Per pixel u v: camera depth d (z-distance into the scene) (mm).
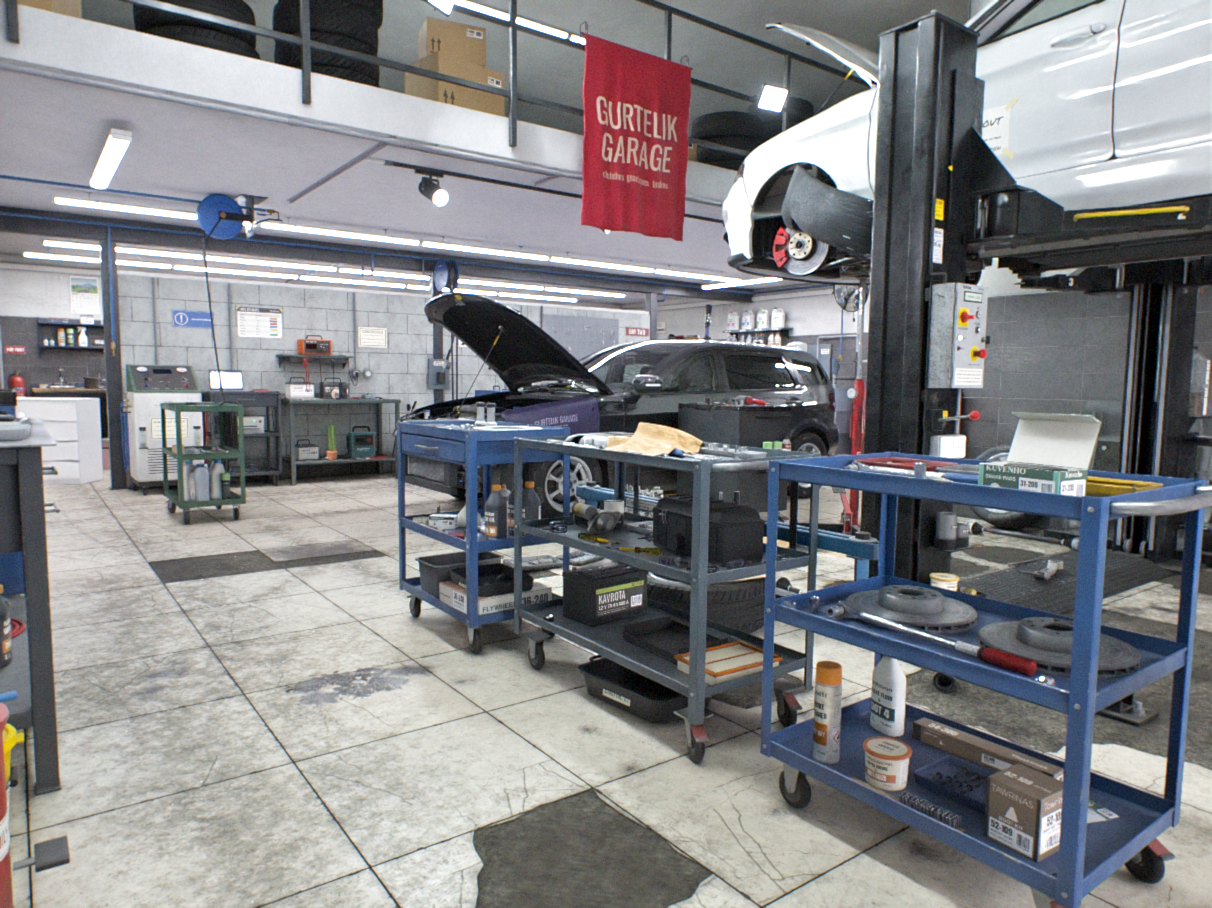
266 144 4970
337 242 8543
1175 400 4782
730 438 5732
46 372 9910
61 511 6316
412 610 3628
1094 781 1879
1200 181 2905
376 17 5081
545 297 13093
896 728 2146
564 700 2706
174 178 5855
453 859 1803
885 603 2020
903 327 3257
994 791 1659
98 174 5350
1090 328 5719
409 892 1686
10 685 2208
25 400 7816
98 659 3043
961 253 3294
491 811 2006
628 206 5670
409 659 3083
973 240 3243
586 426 5892
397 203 6602
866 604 2052
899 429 3293
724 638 2584
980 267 4758
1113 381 5616
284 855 1811
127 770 2191
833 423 7740
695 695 2207
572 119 10000
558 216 7048
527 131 5273
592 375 6095
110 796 2055
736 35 6245
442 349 9413
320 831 1908
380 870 1760
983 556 5083
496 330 6404
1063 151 3247
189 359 7853
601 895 1690
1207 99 2843
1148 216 2953
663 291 11318
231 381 7912
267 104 4326
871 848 1866
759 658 2454
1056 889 1472
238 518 5993
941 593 2170
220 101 4202
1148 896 1702
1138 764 2297
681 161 5933
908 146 3201
